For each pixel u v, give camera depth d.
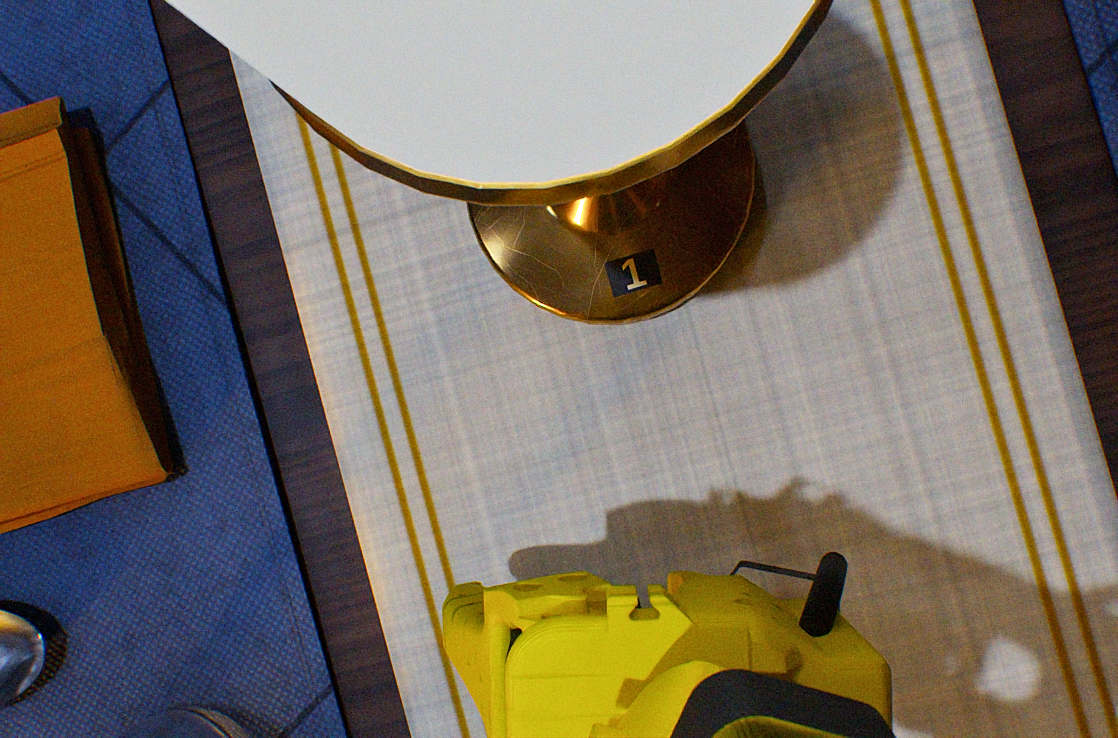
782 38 0.088
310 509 0.279
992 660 0.252
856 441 0.257
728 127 0.097
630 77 0.070
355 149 0.100
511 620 0.147
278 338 0.280
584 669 0.132
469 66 0.060
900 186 0.255
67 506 0.280
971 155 0.252
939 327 0.254
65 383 0.269
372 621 0.277
